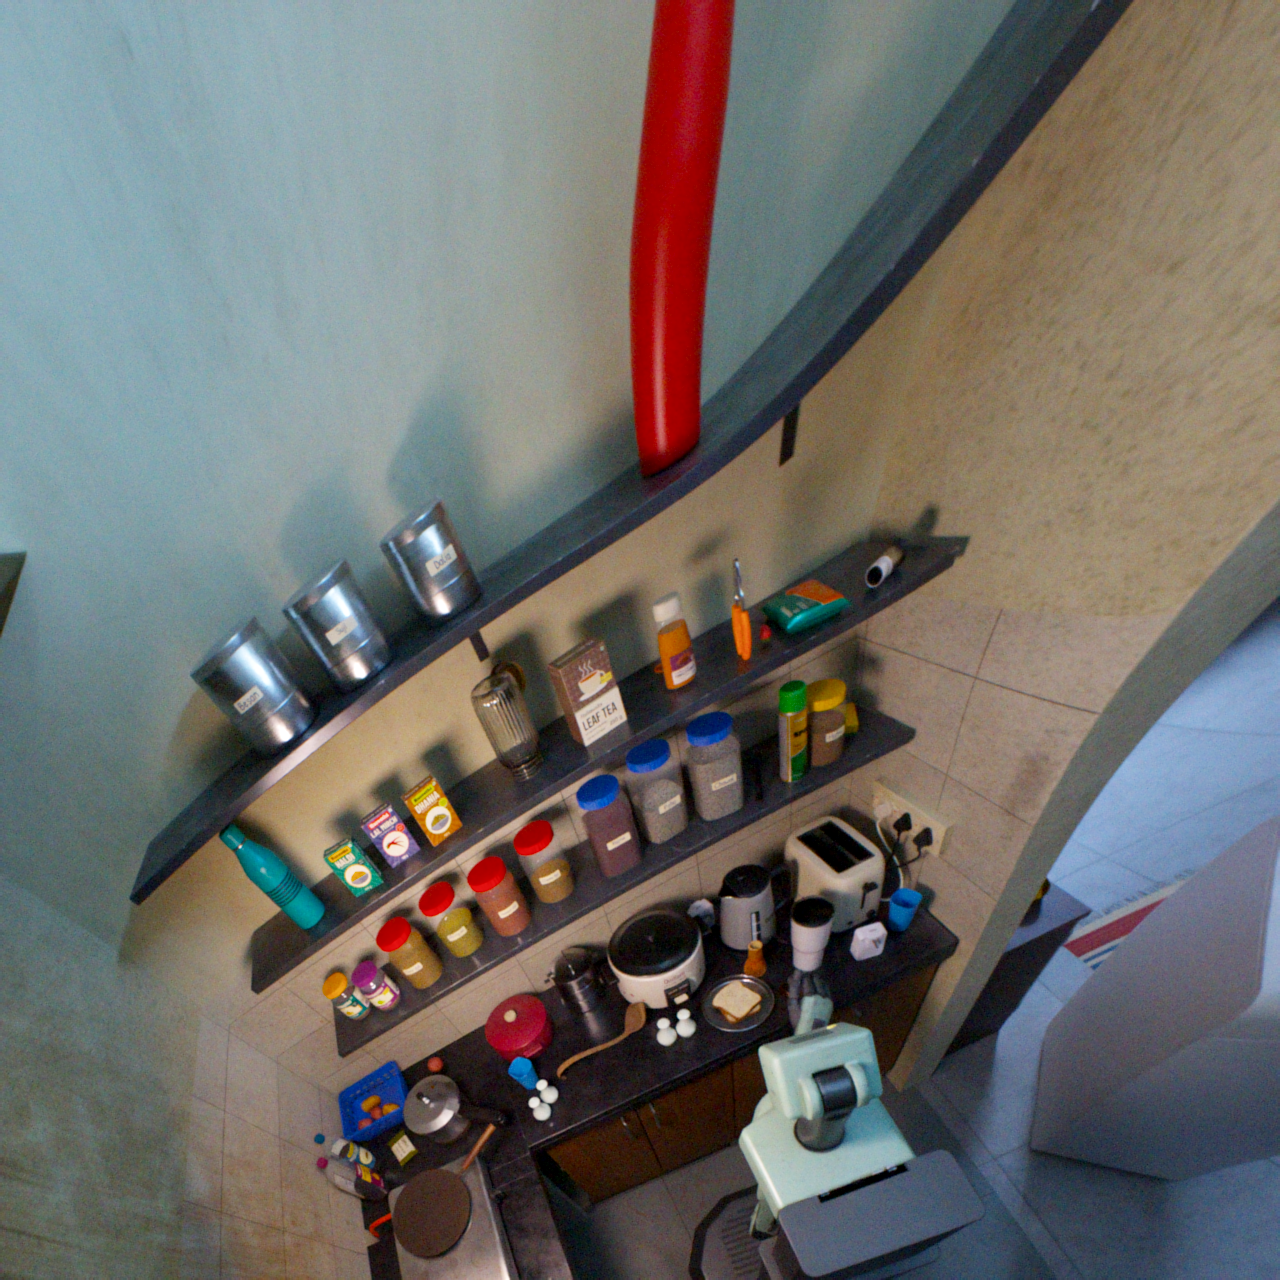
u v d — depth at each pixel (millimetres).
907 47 517
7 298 478
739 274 553
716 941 1401
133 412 526
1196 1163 1113
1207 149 483
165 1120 1105
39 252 468
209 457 562
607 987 1543
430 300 514
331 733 732
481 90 464
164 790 914
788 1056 575
